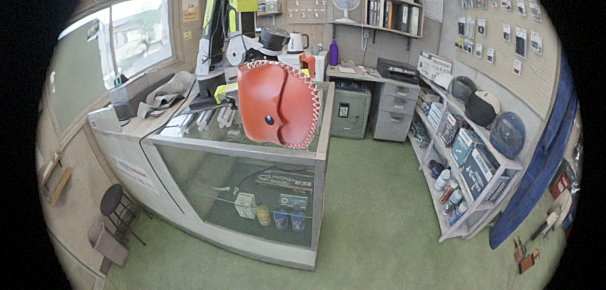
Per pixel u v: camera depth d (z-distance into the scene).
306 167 0.639
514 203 0.482
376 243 1.046
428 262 0.868
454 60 1.216
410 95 1.532
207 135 0.733
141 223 0.981
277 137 0.248
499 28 0.455
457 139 1.001
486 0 0.440
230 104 0.307
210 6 0.295
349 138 1.974
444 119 1.251
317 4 1.476
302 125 0.238
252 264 0.930
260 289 0.805
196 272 0.813
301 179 0.918
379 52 1.716
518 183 0.497
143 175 0.597
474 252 0.806
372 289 0.797
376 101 1.866
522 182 0.454
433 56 1.279
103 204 0.586
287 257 0.764
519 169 0.466
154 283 0.634
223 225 0.718
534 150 0.361
